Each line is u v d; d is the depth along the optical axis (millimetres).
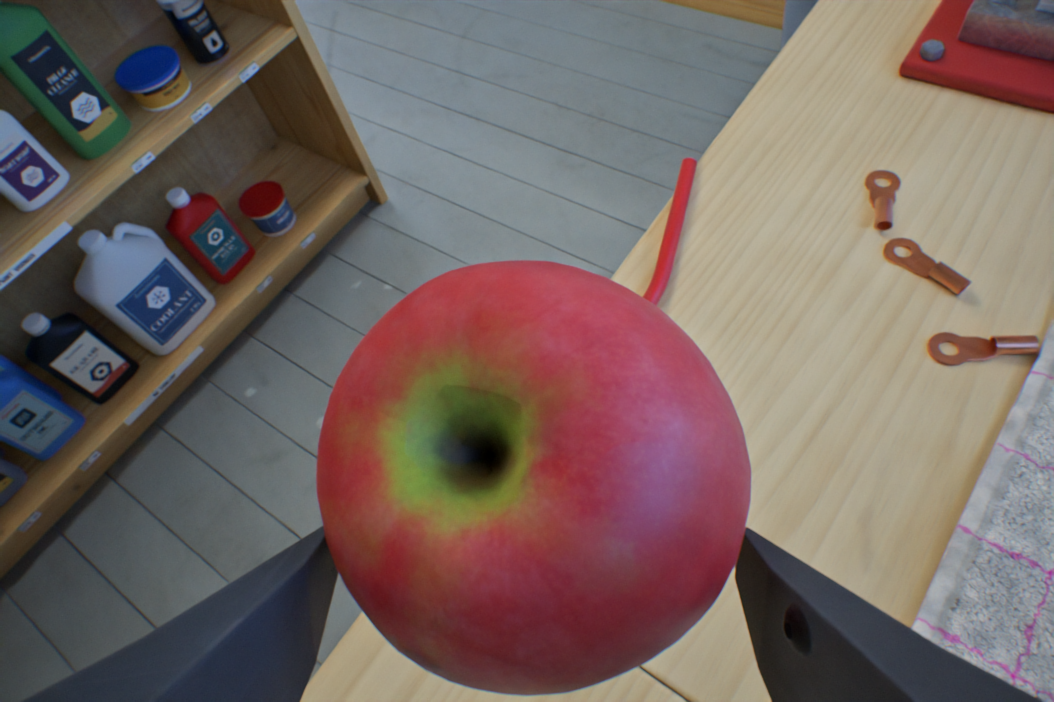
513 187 1664
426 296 106
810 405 318
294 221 1578
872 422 309
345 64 2039
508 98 1839
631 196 1588
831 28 450
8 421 1246
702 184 398
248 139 1690
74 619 1271
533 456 91
